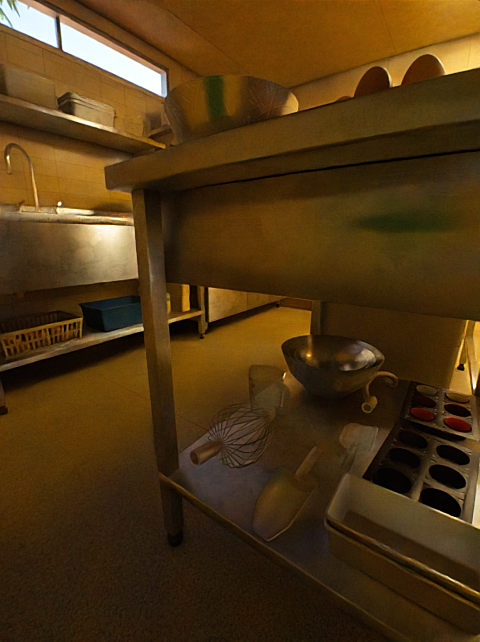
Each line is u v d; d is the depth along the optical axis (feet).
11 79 5.185
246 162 1.089
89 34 6.284
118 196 7.348
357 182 1.102
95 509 2.748
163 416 2.026
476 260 0.940
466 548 1.451
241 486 2.093
